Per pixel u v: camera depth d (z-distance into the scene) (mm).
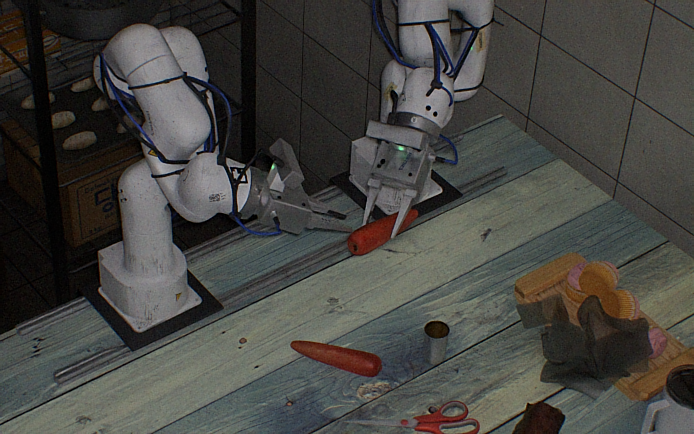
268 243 2609
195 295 2453
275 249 2598
